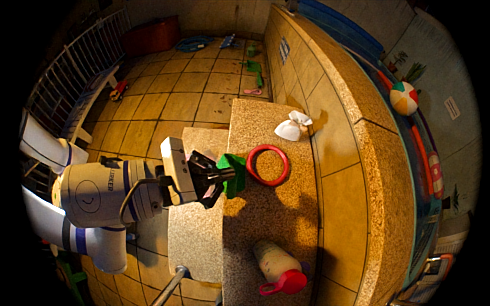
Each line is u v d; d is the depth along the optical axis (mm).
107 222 90
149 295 405
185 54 1478
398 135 293
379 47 1188
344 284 180
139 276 470
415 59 679
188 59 1427
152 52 1451
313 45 430
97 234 102
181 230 527
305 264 238
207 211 590
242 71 1428
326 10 1003
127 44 1098
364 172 250
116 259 113
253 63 1536
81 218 54
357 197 259
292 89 732
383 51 1236
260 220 371
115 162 127
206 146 719
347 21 1044
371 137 226
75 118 531
